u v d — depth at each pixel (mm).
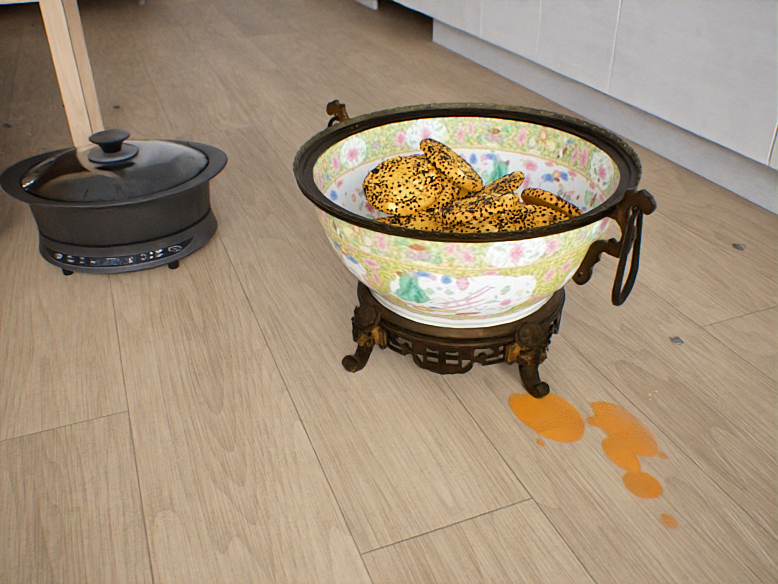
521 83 2046
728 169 1412
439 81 2092
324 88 2051
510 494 770
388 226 738
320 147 958
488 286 785
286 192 1445
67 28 1242
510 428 856
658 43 1435
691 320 1041
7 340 1026
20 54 2463
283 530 734
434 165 955
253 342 1012
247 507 761
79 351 1001
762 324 1029
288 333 1030
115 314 1078
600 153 939
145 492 780
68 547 720
